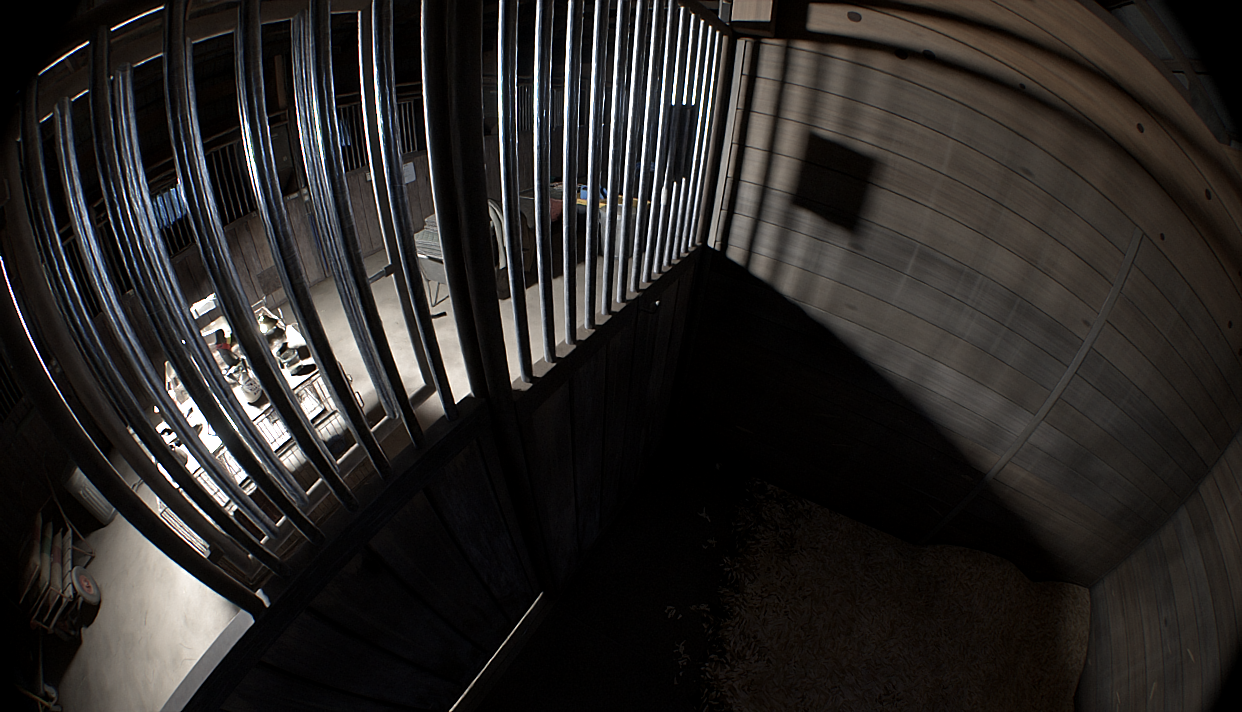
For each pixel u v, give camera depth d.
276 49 3.051
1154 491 0.591
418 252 2.918
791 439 1.900
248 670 0.341
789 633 1.495
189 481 0.267
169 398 0.257
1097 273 0.620
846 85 0.891
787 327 1.577
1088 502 0.959
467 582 0.983
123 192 0.108
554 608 1.575
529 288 3.719
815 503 2.051
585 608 1.587
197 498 0.278
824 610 1.568
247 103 0.193
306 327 0.392
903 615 1.491
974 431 1.289
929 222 1.009
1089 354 0.769
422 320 0.575
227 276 0.265
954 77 0.648
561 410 0.997
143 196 0.149
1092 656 0.712
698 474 2.189
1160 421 0.522
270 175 0.262
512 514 1.083
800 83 0.970
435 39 0.338
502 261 3.202
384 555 0.646
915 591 1.585
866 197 1.097
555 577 1.479
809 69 0.920
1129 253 0.465
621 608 1.597
